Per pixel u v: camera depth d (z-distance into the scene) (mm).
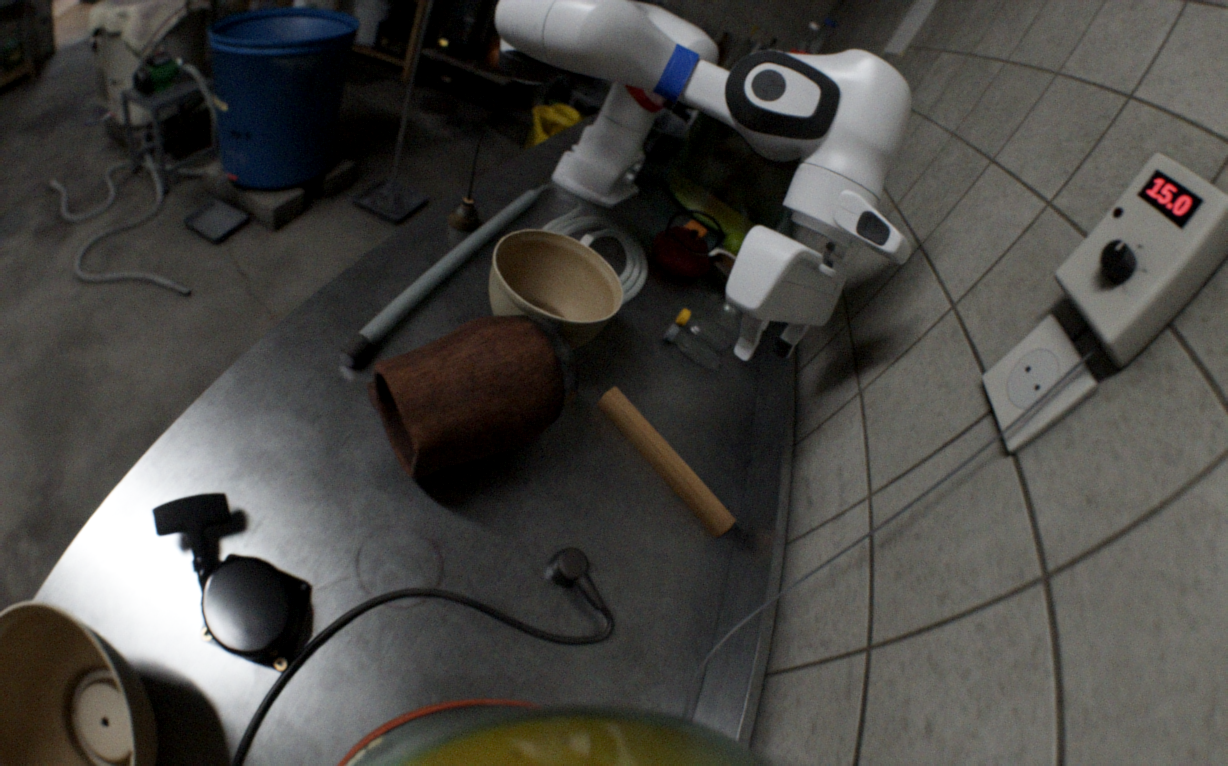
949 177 447
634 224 894
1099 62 182
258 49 1094
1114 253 149
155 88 1216
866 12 1274
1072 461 182
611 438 559
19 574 603
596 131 868
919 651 233
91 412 958
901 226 536
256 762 236
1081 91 214
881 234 329
